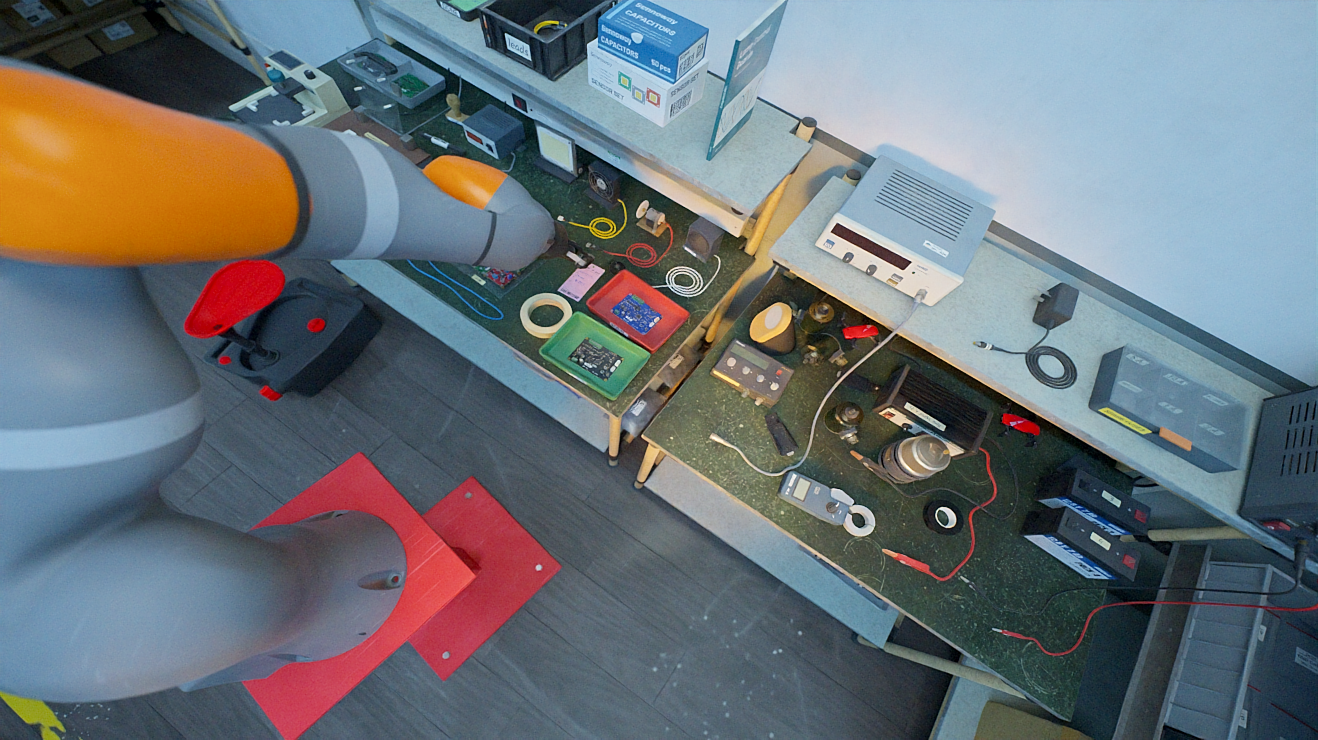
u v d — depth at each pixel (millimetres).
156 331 390
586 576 1525
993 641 882
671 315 1095
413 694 1350
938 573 923
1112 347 792
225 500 1502
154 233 308
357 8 1403
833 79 814
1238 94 567
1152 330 817
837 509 920
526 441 1684
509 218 596
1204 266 721
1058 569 952
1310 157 574
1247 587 991
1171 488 709
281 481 1543
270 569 497
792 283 1176
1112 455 724
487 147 1209
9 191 260
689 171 806
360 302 1650
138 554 421
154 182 297
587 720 1369
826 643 1520
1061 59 631
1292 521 639
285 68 1143
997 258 848
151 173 295
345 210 443
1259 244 664
